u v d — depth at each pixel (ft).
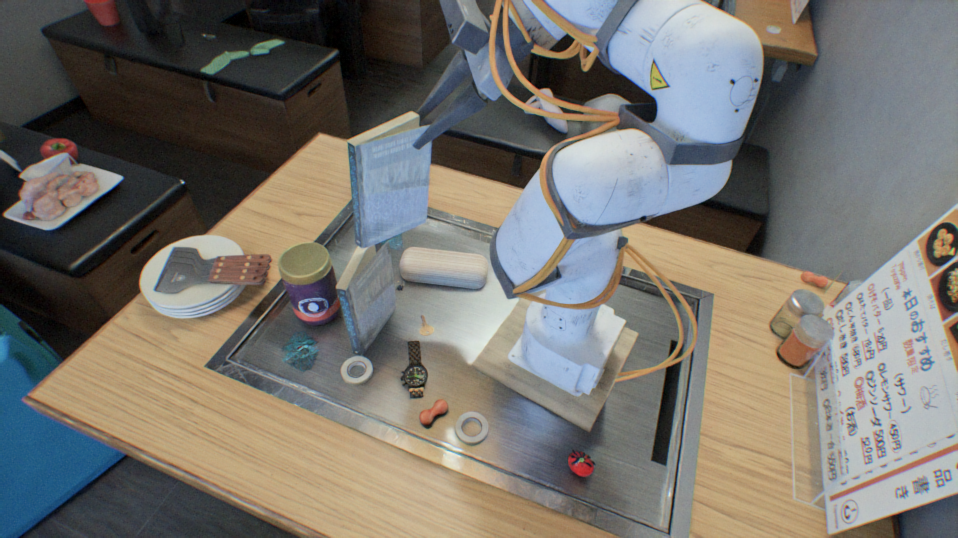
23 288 4.881
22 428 3.438
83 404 2.315
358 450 2.254
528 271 1.700
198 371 2.465
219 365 2.483
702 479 2.253
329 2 9.100
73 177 4.528
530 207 1.487
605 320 2.538
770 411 2.501
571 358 2.376
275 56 6.509
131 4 6.341
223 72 6.180
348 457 2.230
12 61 6.875
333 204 3.337
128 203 4.520
